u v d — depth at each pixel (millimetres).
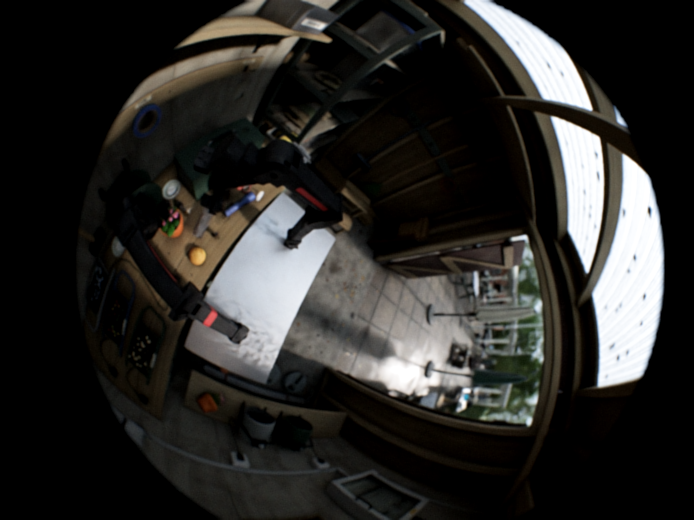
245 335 500
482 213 1670
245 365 518
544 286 763
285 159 217
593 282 318
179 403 282
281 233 737
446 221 2032
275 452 461
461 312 5813
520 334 17210
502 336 18701
